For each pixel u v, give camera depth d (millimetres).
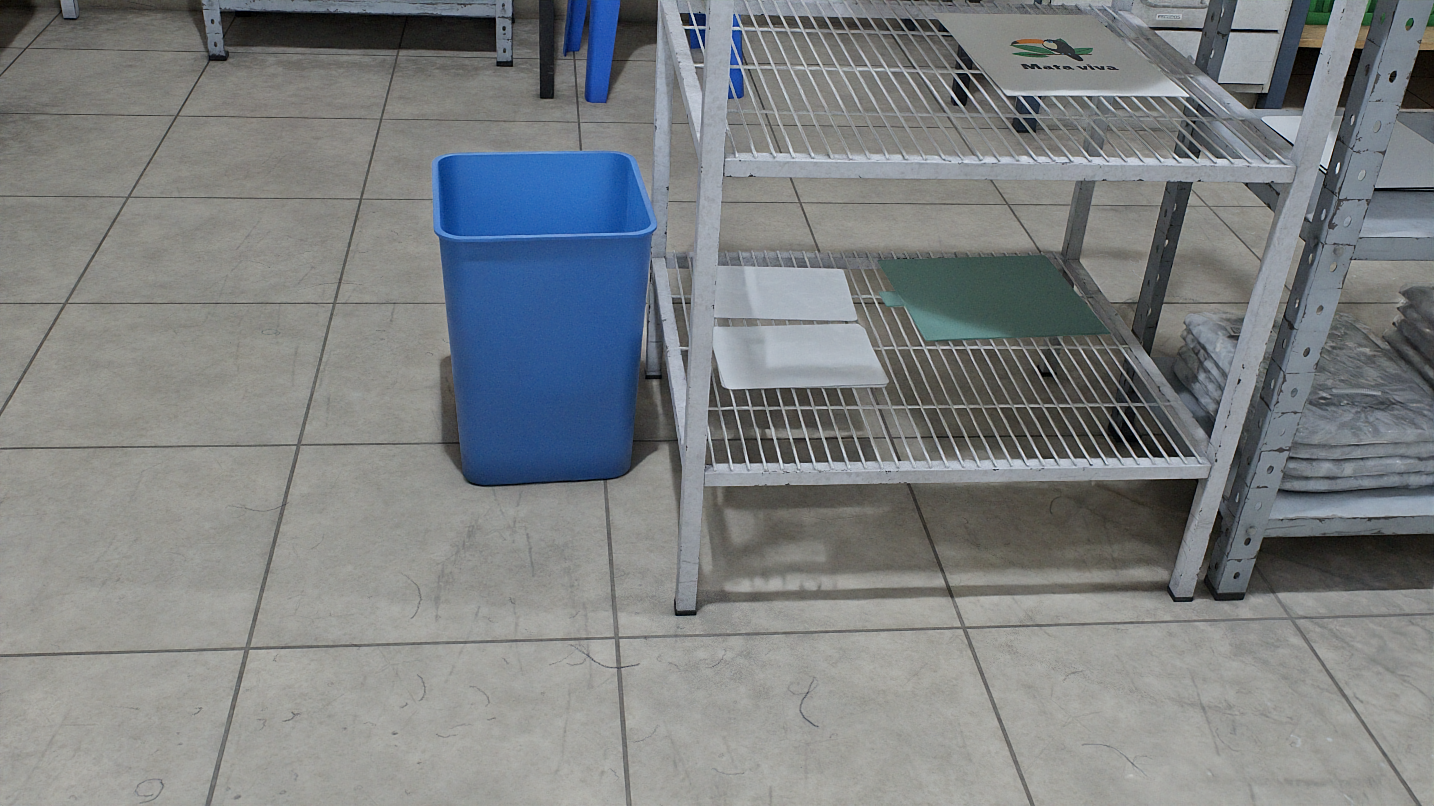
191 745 1423
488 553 1712
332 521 1748
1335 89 1378
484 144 2814
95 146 2695
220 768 1399
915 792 1425
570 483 1845
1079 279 2004
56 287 2215
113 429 1891
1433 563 1804
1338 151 1441
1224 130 1720
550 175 1865
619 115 2994
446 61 3223
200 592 1621
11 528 1700
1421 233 1487
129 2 3403
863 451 1949
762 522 1797
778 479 1551
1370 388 1757
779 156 1362
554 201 1884
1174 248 1889
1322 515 1670
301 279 2284
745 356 1744
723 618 1635
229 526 1727
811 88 3209
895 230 2577
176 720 1450
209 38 3111
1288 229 1454
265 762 1409
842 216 2617
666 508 1811
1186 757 1488
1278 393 1563
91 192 2519
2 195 2487
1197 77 1643
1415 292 1907
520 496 1815
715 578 1696
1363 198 1445
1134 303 2382
